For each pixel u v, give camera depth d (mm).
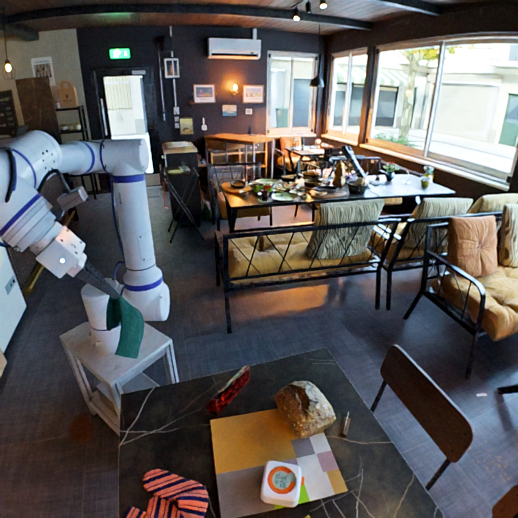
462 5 2942
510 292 1950
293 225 3285
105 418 1534
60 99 4564
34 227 495
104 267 3206
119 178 1099
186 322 2447
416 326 2404
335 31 5201
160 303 1281
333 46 5458
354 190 3017
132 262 1220
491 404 1730
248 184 3259
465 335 2293
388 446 829
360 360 2100
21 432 1550
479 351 2135
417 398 979
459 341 2237
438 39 3433
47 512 1197
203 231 4056
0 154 484
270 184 3156
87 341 1409
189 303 2668
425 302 2686
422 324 2424
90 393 1615
